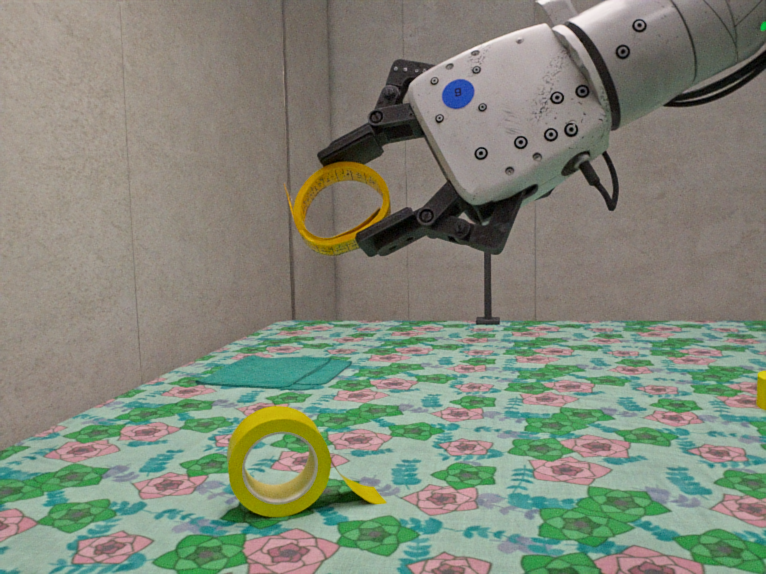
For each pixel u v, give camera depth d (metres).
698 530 0.535
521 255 2.982
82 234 1.248
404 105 0.423
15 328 1.071
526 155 0.386
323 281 2.938
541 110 0.388
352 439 0.793
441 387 1.033
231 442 0.591
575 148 0.386
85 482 0.670
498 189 0.389
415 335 1.514
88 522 0.577
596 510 0.580
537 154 0.387
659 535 0.529
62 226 1.190
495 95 0.397
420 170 3.019
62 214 1.190
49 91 1.151
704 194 2.813
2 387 1.040
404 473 0.681
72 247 1.218
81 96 1.242
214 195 1.830
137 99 1.437
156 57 1.516
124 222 1.390
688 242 2.847
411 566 0.494
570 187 2.910
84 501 0.623
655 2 0.375
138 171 1.444
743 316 2.840
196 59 1.717
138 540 0.543
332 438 0.798
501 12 2.877
